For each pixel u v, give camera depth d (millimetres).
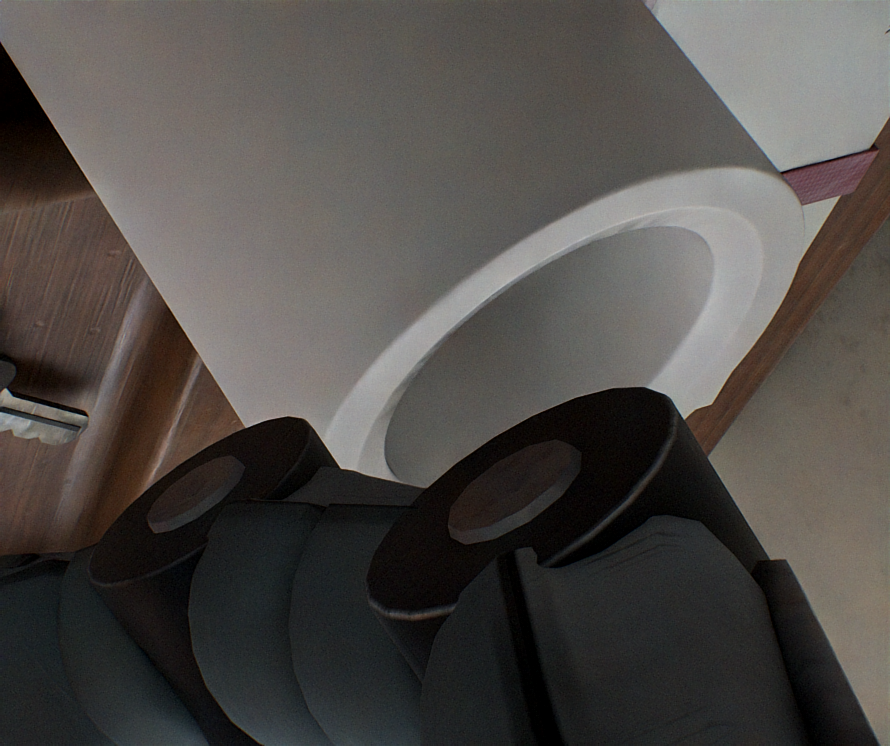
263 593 109
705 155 301
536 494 95
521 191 292
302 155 303
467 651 87
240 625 111
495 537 95
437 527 99
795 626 90
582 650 85
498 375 354
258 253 306
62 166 376
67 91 336
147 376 449
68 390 449
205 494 120
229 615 112
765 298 339
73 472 472
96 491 474
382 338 293
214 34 313
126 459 463
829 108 514
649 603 87
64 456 466
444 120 298
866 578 660
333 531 106
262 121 307
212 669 114
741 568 93
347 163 300
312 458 119
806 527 674
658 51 316
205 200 313
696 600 87
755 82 488
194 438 498
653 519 92
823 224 581
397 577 97
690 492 94
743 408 645
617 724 80
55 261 415
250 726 114
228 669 113
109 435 463
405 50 303
